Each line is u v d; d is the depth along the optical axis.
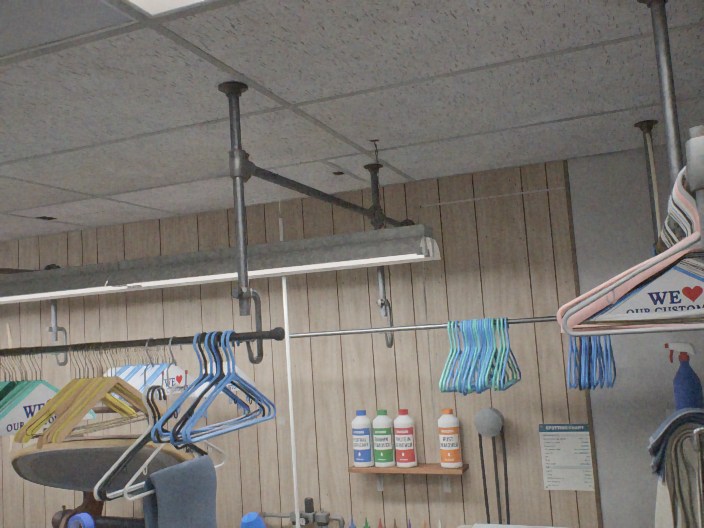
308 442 3.191
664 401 2.654
